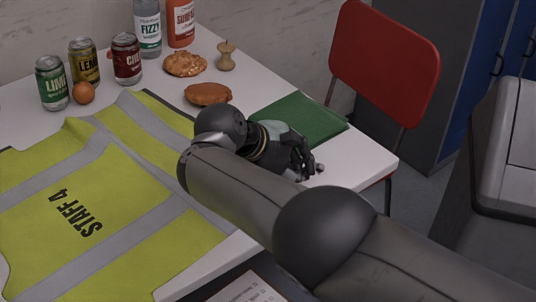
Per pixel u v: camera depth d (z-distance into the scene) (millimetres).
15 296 722
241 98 1157
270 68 1792
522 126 1061
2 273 755
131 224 854
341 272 400
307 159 904
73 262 784
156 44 1245
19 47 1152
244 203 525
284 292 1106
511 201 1059
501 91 1079
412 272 347
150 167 939
